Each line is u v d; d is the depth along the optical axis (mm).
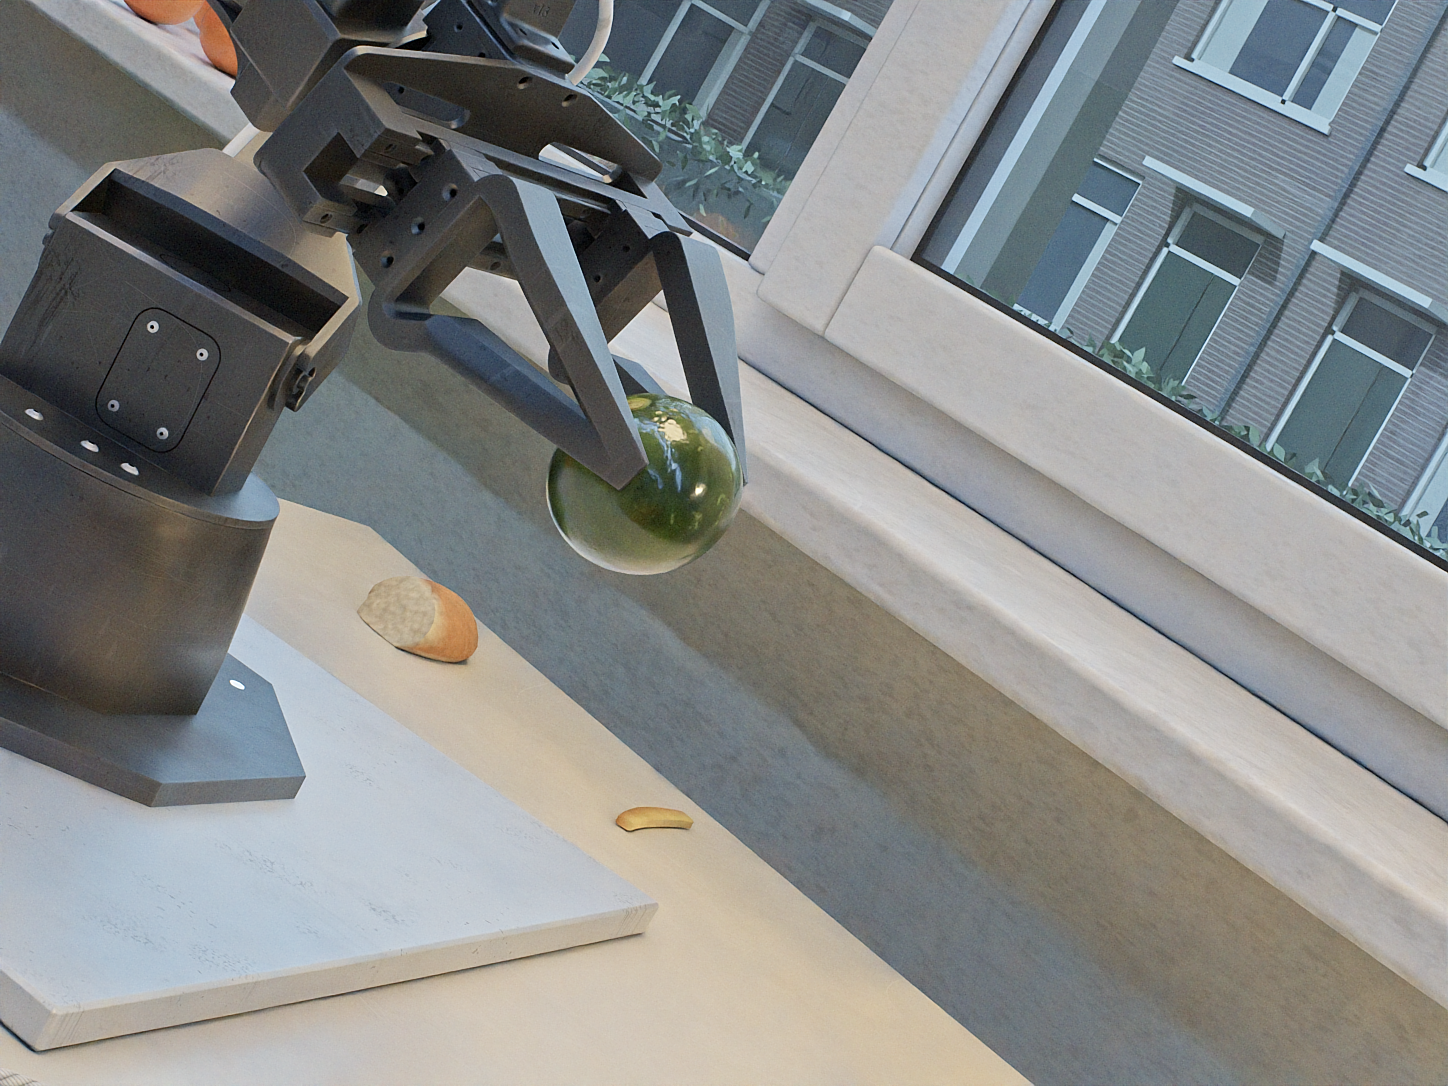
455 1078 734
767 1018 933
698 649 1372
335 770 896
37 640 780
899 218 1434
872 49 1491
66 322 809
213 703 864
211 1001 675
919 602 1070
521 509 1483
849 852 1277
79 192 823
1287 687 1224
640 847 1058
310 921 750
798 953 1031
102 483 772
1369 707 1193
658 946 947
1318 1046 1090
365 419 1590
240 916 725
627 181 730
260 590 1125
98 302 808
